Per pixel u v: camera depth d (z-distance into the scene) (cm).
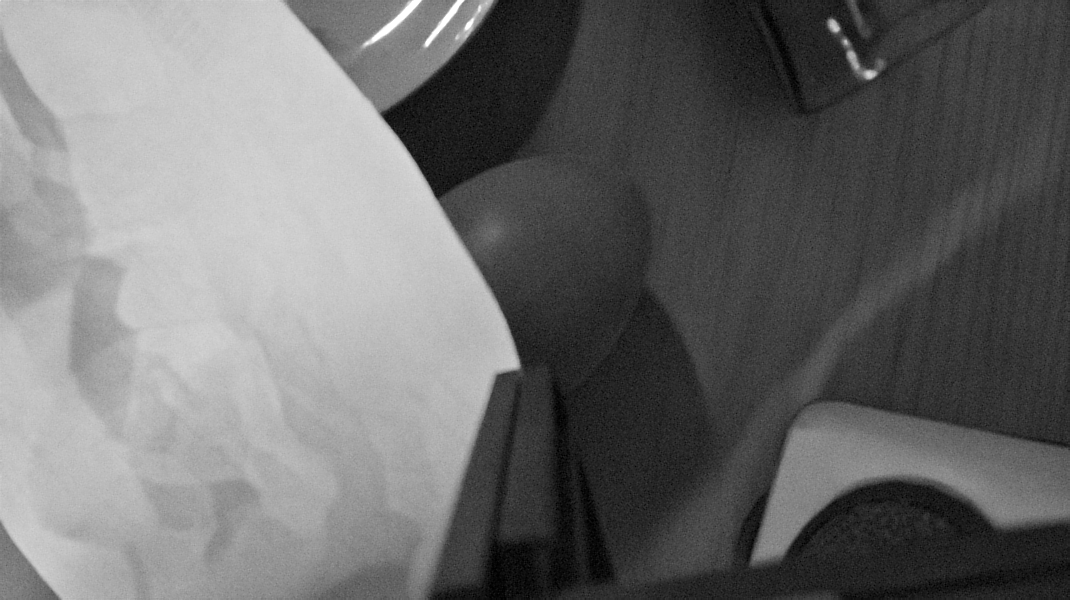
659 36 24.9
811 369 26.0
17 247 18.6
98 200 18.7
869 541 19.2
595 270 18.7
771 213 25.7
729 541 25.5
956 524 16.8
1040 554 6.5
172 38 18.5
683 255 25.1
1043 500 15.2
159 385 18.7
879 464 19.8
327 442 18.5
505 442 10.0
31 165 18.8
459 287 15.4
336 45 21.8
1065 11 28.0
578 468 13.6
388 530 18.7
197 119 18.4
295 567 18.9
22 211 18.7
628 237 19.6
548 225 18.4
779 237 25.8
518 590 7.3
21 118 18.9
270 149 17.6
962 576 6.4
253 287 18.3
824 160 26.1
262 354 18.5
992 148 27.4
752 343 25.6
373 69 21.6
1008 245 27.5
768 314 25.7
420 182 15.2
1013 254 27.6
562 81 24.3
